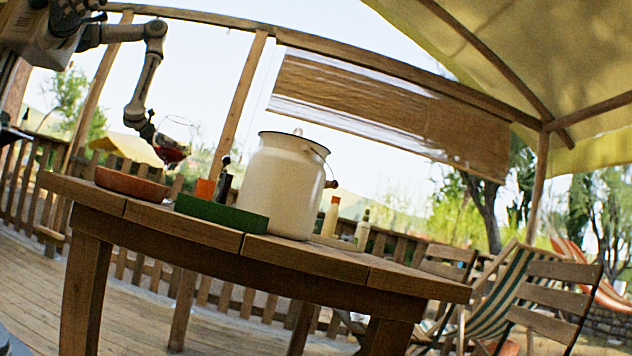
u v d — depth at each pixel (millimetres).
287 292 598
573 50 1857
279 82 2519
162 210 514
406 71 2608
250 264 598
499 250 6340
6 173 2305
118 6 2495
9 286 1429
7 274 1560
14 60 811
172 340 1624
